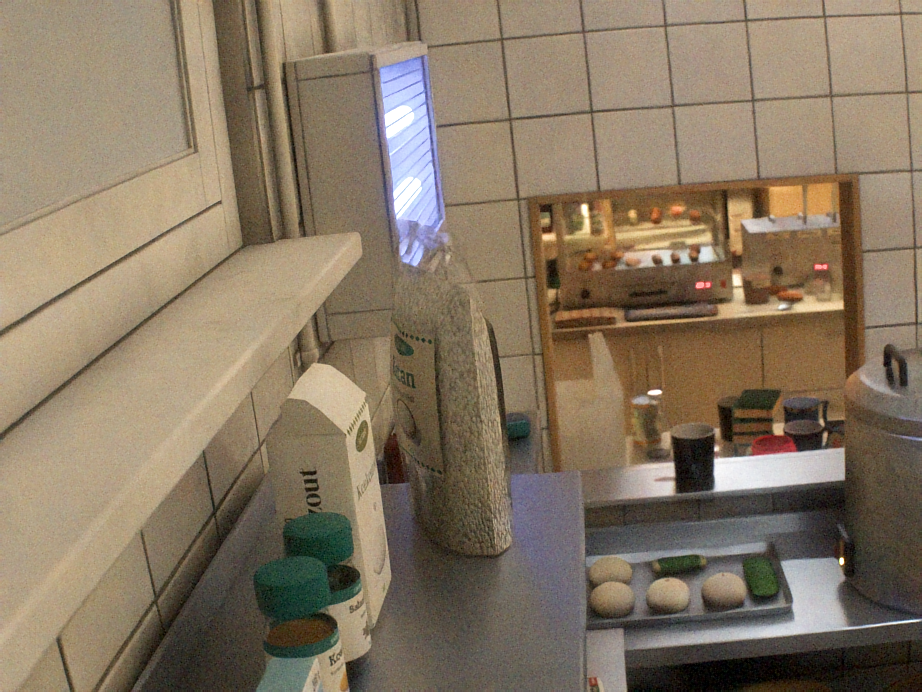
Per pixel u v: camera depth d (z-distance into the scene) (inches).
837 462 98.41
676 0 87.35
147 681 28.13
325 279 40.36
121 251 34.15
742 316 162.77
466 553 36.18
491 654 30.30
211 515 36.91
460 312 34.13
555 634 30.95
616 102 89.74
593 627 84.85
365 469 32.06
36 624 17.60
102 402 27.70
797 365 164.71
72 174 31.65
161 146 38.99
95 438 25.08
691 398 167.10
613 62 88.97
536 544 36.45
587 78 89.47
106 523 20.78
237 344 31.68
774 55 87.81
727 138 89.76
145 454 23.75
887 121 88.35
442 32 89.35
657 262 172.38
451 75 90.16
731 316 163.13
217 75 44.63
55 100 30.66
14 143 28.14
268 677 24.97
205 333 33.30
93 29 33.42
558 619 31.72
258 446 42.47
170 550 32.80
